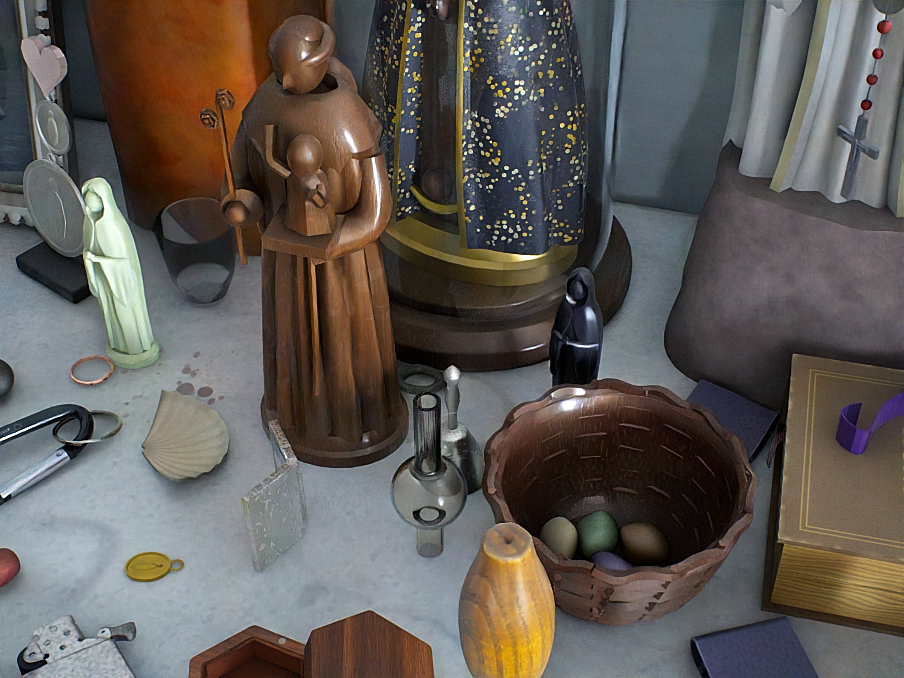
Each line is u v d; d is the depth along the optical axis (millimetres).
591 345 547
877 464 515
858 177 550
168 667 496
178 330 642
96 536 544
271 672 490
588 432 536
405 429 583
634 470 541
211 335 639
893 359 570
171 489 563
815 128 540
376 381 552
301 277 518
